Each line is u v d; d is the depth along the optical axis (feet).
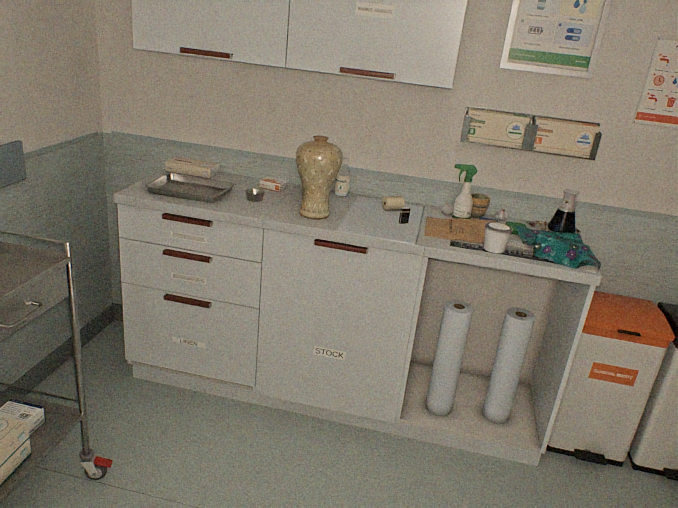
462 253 6.662
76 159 8.343
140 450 7.369
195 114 8.453
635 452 7.894
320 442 7.827
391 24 6.474
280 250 7.207
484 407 8.045
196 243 7.418
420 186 8.157
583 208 7.808
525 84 7.392
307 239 7.076
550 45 7.155
